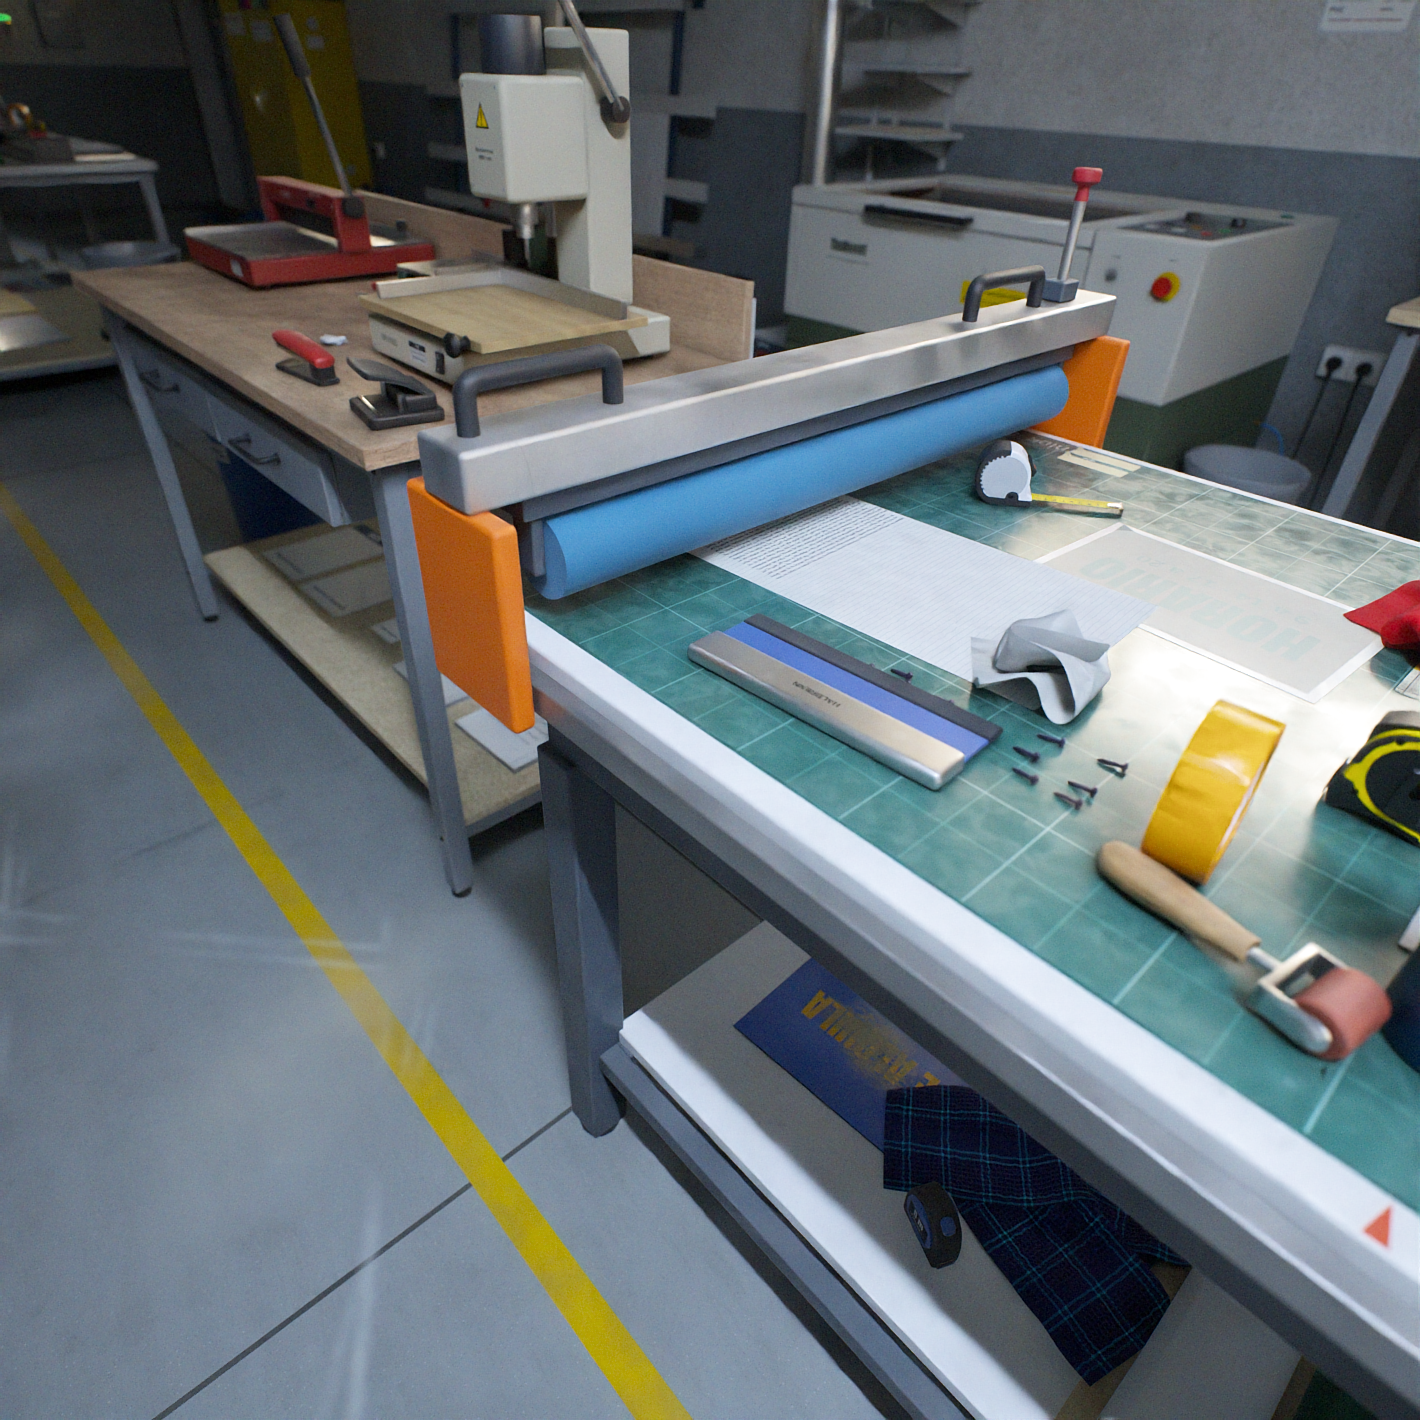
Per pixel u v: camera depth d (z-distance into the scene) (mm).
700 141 4285
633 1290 1185
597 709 763
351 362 1252
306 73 1784
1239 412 2698
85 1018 1492
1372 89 2500
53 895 1706
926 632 838
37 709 2180
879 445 1018
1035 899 570
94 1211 1246
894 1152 1110
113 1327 1134
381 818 1903
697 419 817
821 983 1316
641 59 4366
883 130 3334
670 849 1852
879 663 793
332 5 6016
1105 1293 972
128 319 1818
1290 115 2650
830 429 972
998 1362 937
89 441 3659
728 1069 1202
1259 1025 499
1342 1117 456
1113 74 2942
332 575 2396
